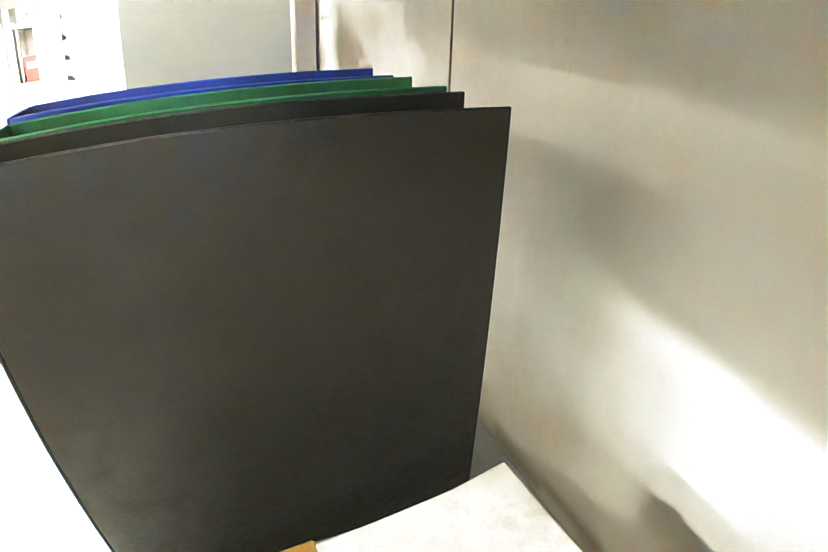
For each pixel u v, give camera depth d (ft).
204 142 0.669
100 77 7.915
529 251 1.579
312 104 0.877
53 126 0.855
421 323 0.991
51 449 0.758
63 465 0.783
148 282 0.720
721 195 0.918
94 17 7.593
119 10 2.683
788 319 0.819
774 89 0.761
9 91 2.164
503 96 1.542
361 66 2.672
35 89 17.780
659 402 1.166
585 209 1.305
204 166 0.684
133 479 0.864
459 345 1.064
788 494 0.840
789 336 0.821
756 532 0.916
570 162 1.323
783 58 0.729
